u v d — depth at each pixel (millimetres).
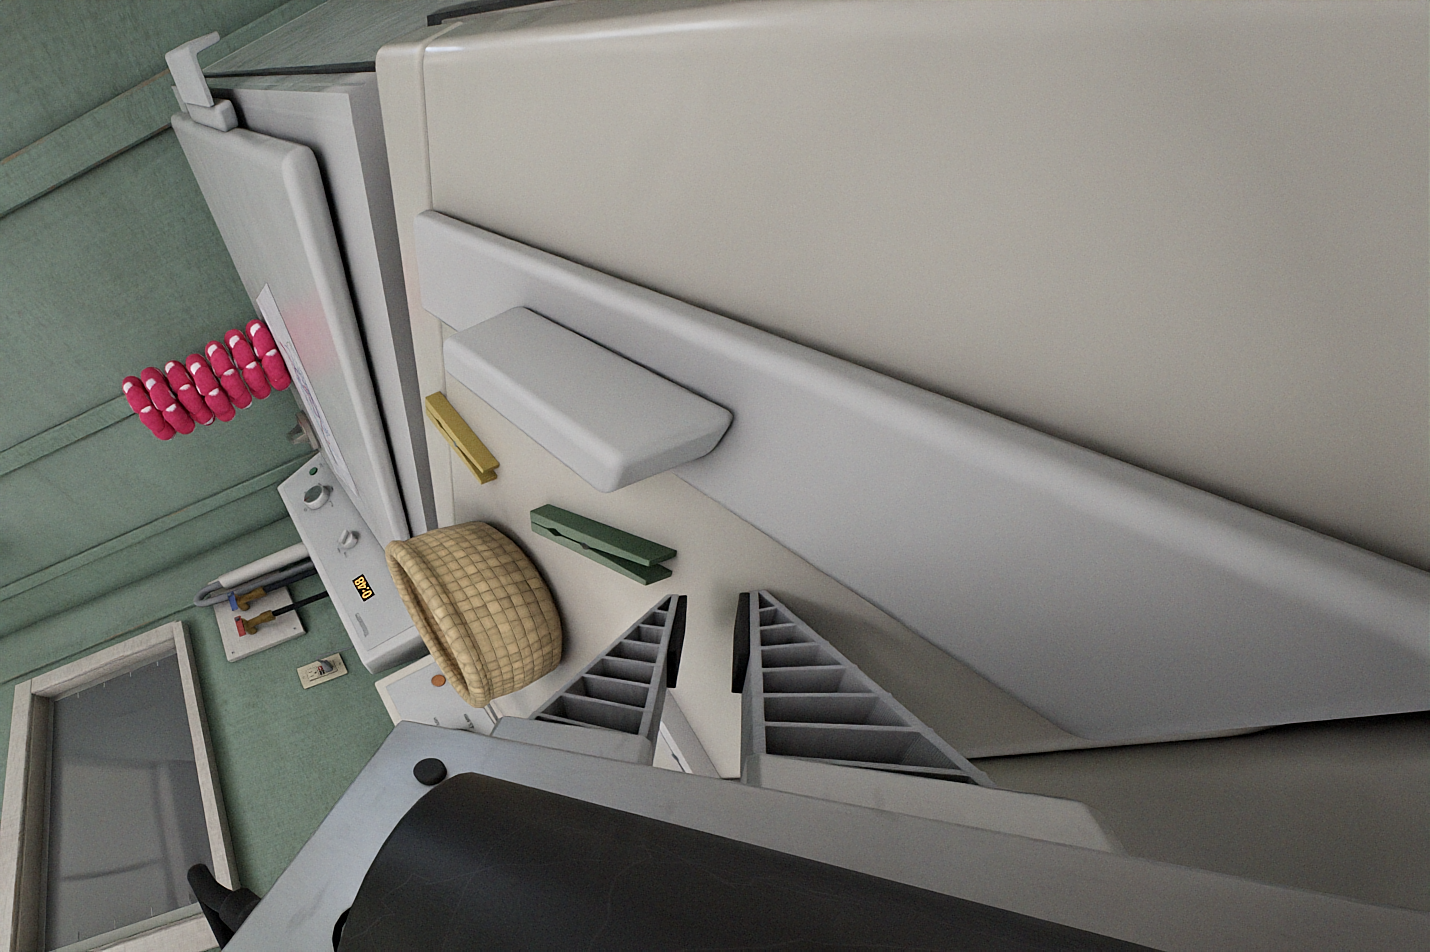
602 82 83
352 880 60
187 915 794
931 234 57
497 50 100
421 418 310
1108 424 52
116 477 959
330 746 840
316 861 65
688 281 87
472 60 108
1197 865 64
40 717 1126
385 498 444
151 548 1179
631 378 94
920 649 83
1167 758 62
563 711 101
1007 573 60
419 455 341
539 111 98
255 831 798
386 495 439
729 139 70
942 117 52
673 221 84
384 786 73
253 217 327
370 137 178
